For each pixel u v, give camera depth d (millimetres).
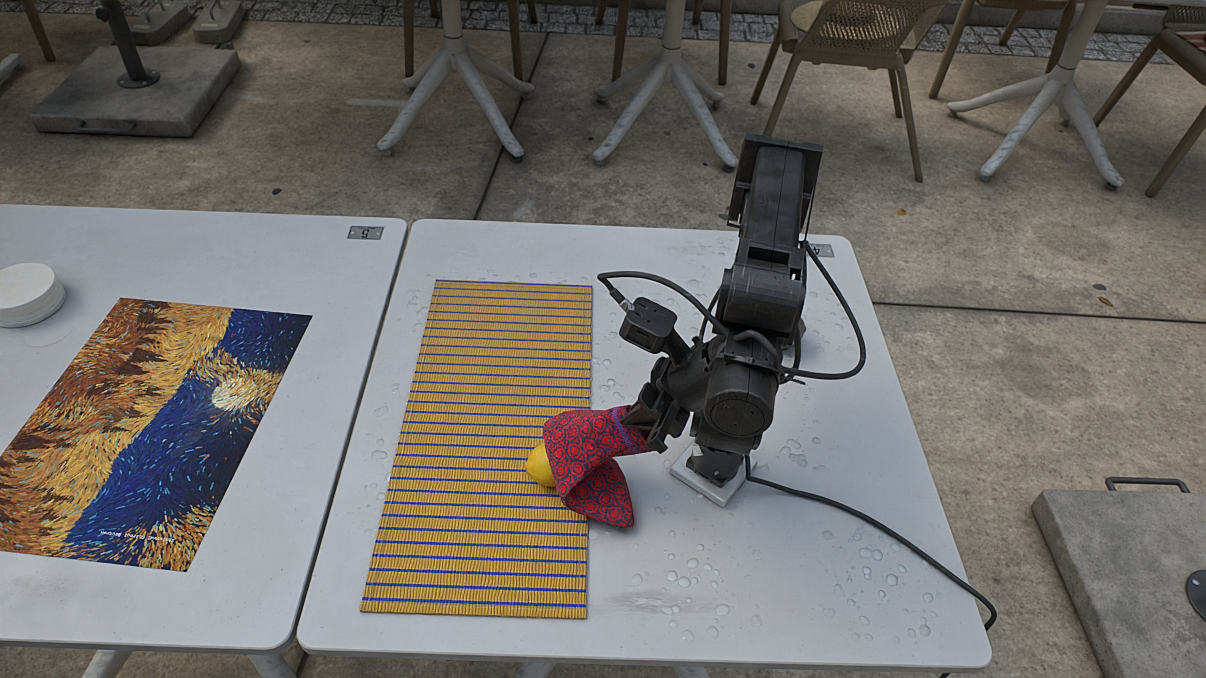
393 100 3110
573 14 3752
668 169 2842
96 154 2764
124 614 845
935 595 901
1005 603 1699
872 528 961
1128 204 2813
